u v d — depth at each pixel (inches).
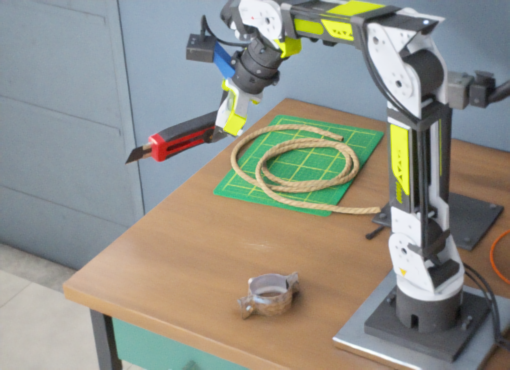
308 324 68.62
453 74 71.67
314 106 90.85
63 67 111.78
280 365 65.75
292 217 78.11
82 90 111.95
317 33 62.27
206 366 71.21
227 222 78.03
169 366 73.26
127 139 111.89
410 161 61.22
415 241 63.52
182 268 73.96
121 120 111.10
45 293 124.08
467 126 84.57
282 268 73.38
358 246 74.91
